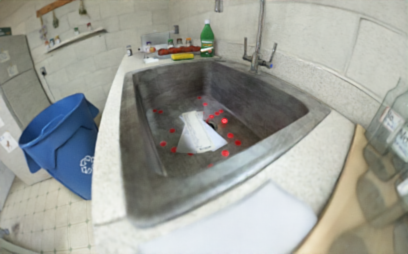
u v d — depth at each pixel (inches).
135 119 8.86
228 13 21.14
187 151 16.85
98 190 4.77
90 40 37.84
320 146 6.88
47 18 18.51
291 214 3.83
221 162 6.18
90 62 43.75
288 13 11.70
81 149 25.48
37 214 21.73
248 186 5.27
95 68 46.87
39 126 22.58
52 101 40.54
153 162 8.74
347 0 4.21
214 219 4.16
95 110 34.38
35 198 26.09
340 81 9.53
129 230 3.71
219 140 18.48
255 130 19.69
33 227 17.02
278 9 12.56
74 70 40.92
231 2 18.90
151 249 3.23
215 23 25.94
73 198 32.53
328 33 8.62
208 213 4.45
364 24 4.16
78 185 26.80
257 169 5.76
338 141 7.18
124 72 20.83
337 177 4.97
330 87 10.99
